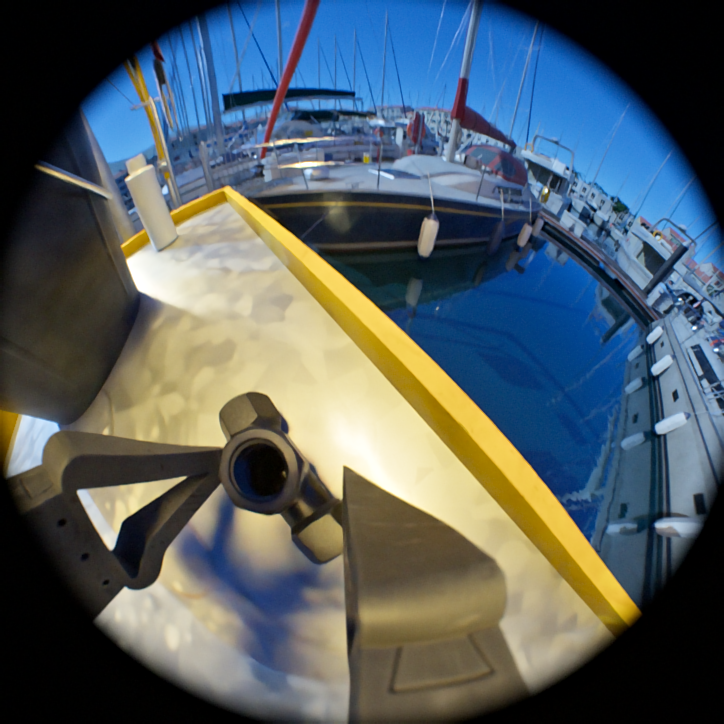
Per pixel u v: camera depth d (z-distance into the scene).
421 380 0.104
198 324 0.155
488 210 2.647
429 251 2.730
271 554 0.077
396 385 0.128
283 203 2.097
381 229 2.727
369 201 2.224
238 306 0.166
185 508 0.052
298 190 1.950
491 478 0.089
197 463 0.063
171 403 0.117
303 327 0.155
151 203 0.175
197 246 0.232
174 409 0.115
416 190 2.314
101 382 0.111
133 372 0.126
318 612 0.059
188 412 0.115
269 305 0.167
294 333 0.152
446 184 2.712
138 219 3.033
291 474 0.063
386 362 0.124
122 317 0.134
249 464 0.074
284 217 2.346
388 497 0.051
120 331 0.132
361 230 2.703
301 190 1.955
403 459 0.110
